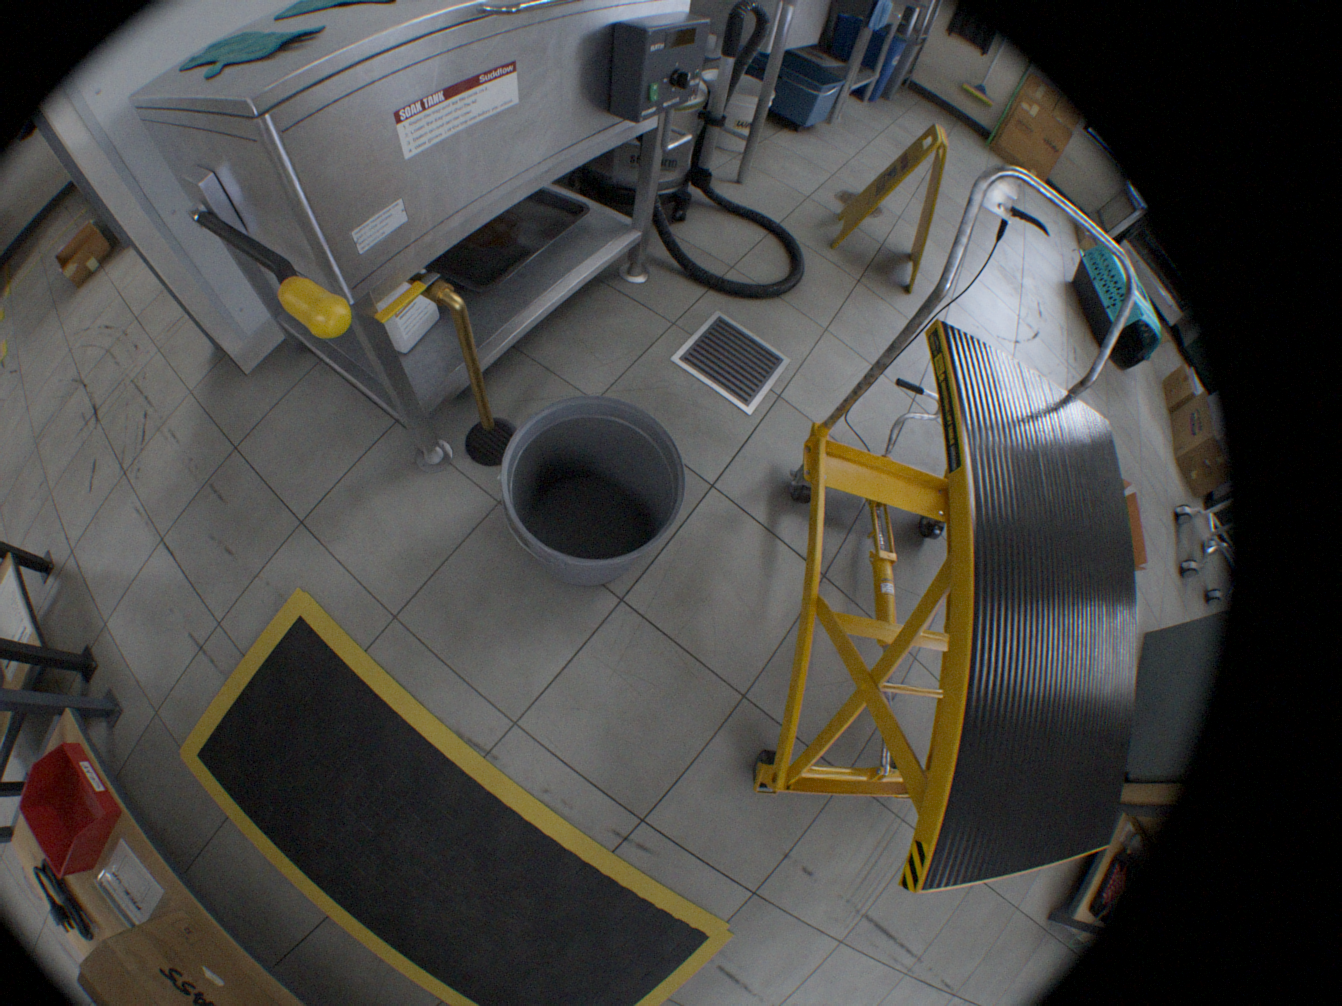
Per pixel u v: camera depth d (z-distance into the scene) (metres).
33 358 1.375
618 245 1.118
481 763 0.962
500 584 1.069
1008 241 1.521
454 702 1.000
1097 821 0.310
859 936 0.801
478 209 0.651
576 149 0.693
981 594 0.411
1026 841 0.324
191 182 0.465
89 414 1.243
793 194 1.466
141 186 0.593
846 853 0.876
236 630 1.040
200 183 0.458
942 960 0.734
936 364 0.525
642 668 1.017
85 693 0.976
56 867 0.549
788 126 1.657
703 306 1.278
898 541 1.085
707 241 1.361
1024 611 0.404
